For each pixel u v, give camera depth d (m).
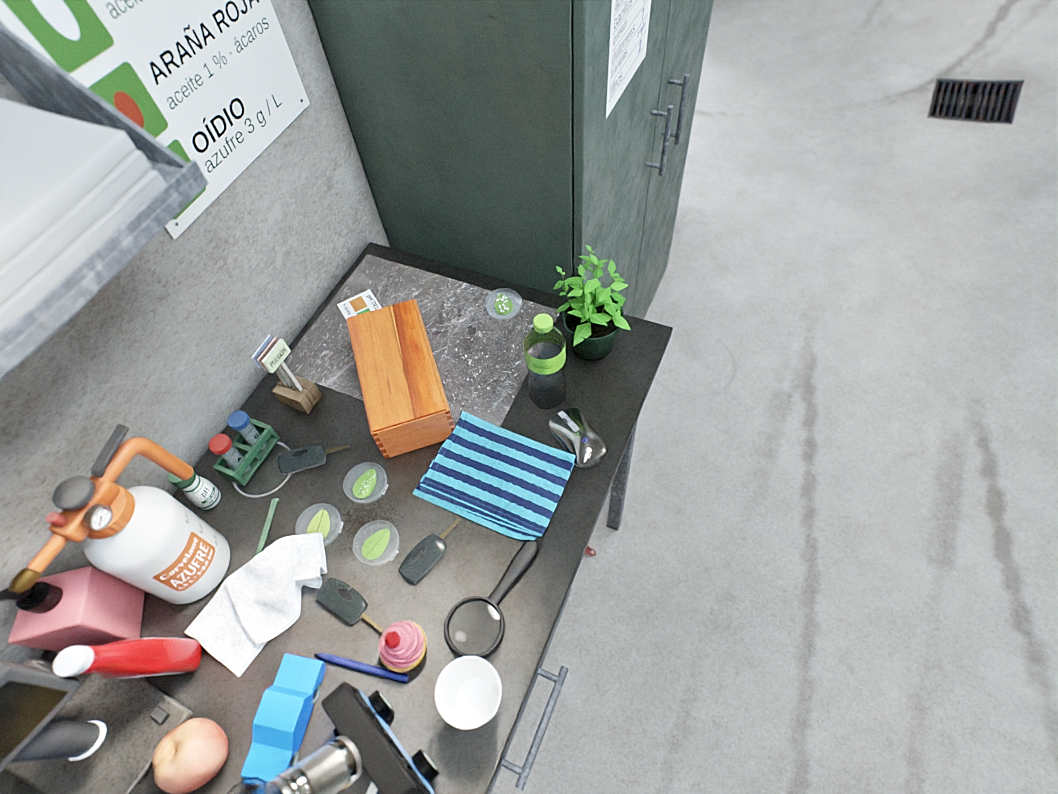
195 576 0.885
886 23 3.206
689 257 2.454
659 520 1.886
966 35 3.074
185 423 1.016
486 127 1.025
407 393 0.996
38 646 0.824
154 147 0.654
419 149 1.127
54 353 0.783
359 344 1.057
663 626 1.723
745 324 2.258
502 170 1.085
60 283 0.566
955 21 3.142
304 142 1.065
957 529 1.808
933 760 1.522
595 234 1.215
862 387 2.083
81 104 0.648
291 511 0.998
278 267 1.101
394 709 0.832
